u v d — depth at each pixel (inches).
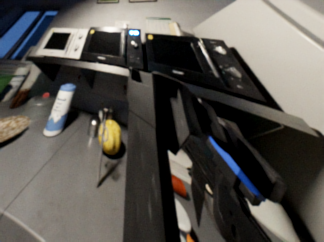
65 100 24.91
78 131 24.43
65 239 12.21
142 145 4.54
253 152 8.60
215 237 15.31
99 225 13.18
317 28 15.73
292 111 18.65
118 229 13.23
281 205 21.31
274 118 17.13
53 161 18.06
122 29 30.06
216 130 5.28
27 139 21.67
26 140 21.45
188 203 17.24
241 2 22.92
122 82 34.84
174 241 3.63
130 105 5.60
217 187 9.22
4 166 17.41
